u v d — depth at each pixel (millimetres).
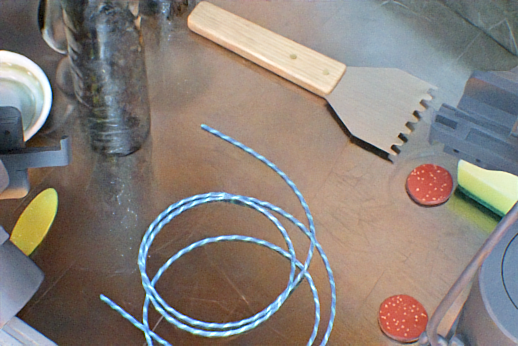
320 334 837
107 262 863
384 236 880
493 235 439
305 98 945
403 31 984
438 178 903
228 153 916
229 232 879
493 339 460
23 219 877
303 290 855
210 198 891
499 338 455
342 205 893
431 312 848
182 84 950
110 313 842
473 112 581
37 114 914
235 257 868
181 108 938
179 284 855
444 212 892
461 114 586
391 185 904
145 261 864
